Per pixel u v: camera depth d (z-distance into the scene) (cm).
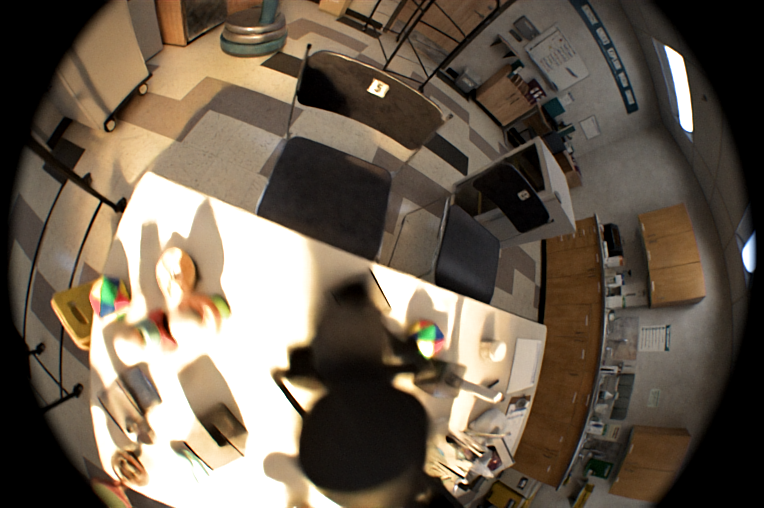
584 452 99.1
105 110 34.1
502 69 184.6
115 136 51.9
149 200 23.5
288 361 17.8
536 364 69.6
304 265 36.4
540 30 112.0
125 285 19.4
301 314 34.7
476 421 48.6
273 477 24.0
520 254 209.5
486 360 54.2
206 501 14.3
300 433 6.0
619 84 102.7
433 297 48.2
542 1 75.9
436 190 159.6
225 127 93.3
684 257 66.1
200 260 27.8
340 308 12.2
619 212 172.2
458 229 99.0
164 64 66.0
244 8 97.1
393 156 145.8
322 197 70.8
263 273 32.8
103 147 46.9
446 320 49.0
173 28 51.7
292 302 34.3
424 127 64.4
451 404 46.0
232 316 29.1
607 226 173.4
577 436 99.7
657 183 112.6
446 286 91.6
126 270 19.9
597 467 72.5
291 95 116.1
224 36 78.2
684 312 62.1
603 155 201.0
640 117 113.5
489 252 108.6
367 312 12.4
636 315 122.8
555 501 80.9
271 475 24.0
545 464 107.5
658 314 95.1
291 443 5.5
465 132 201.9
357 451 5.6
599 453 82.8
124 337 12.2
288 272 34.9
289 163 66.6
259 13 81.4
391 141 147.9
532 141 98.6
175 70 72.3
